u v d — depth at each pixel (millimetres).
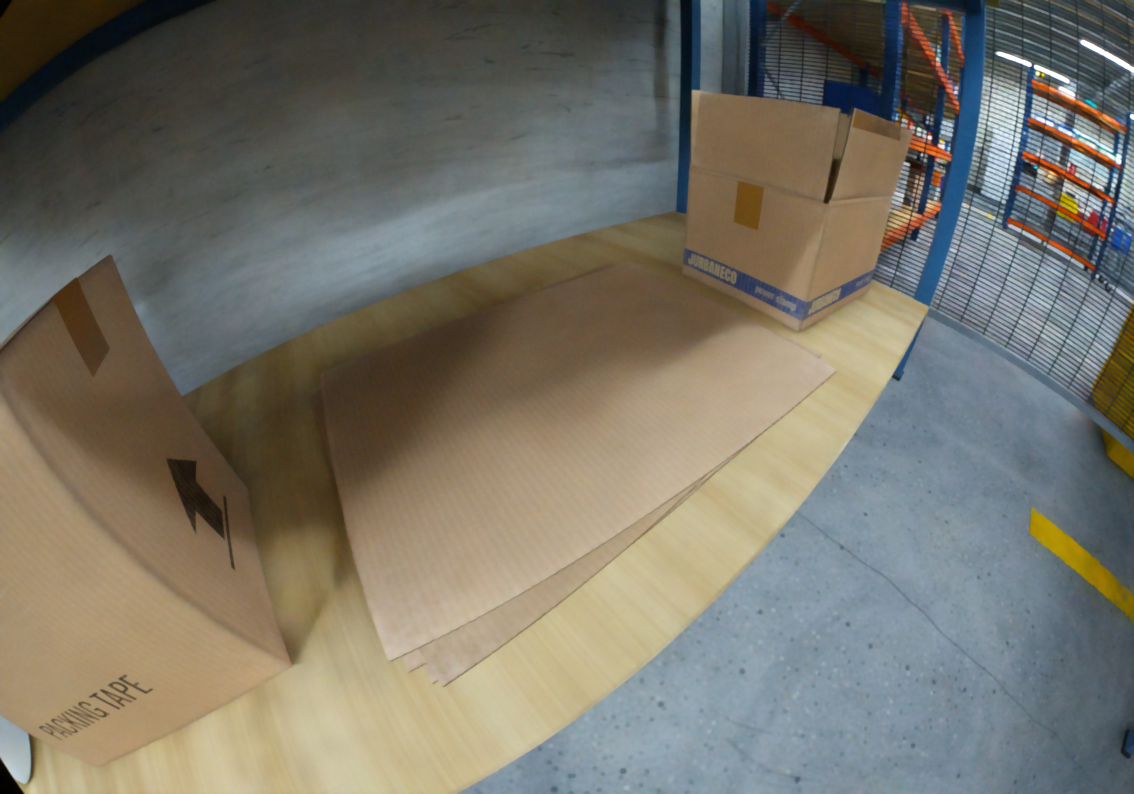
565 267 773
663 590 284
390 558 287
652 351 501
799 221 485
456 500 333
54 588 63
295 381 516
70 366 100
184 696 142
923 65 1044
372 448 383
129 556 108
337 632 248
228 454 397
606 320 564
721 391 437
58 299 91
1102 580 277
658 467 356
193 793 97
